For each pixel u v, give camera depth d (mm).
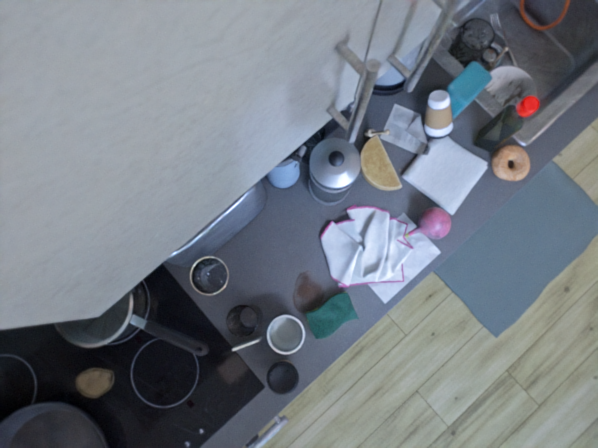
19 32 154
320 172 864
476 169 1056
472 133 1082
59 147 218
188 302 1015
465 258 1936
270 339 961
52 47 168
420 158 1058
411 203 1056
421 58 448
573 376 1865
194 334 1003
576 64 1282
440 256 1036
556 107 1090
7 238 249
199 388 985
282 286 1026
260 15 252
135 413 977
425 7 456
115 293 479
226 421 974
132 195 318
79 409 942
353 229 1023
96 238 333
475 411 1844
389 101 1096
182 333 917
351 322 1013
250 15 245
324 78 410
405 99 1097
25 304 336
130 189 309
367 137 1079
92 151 241
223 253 1038
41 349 999
